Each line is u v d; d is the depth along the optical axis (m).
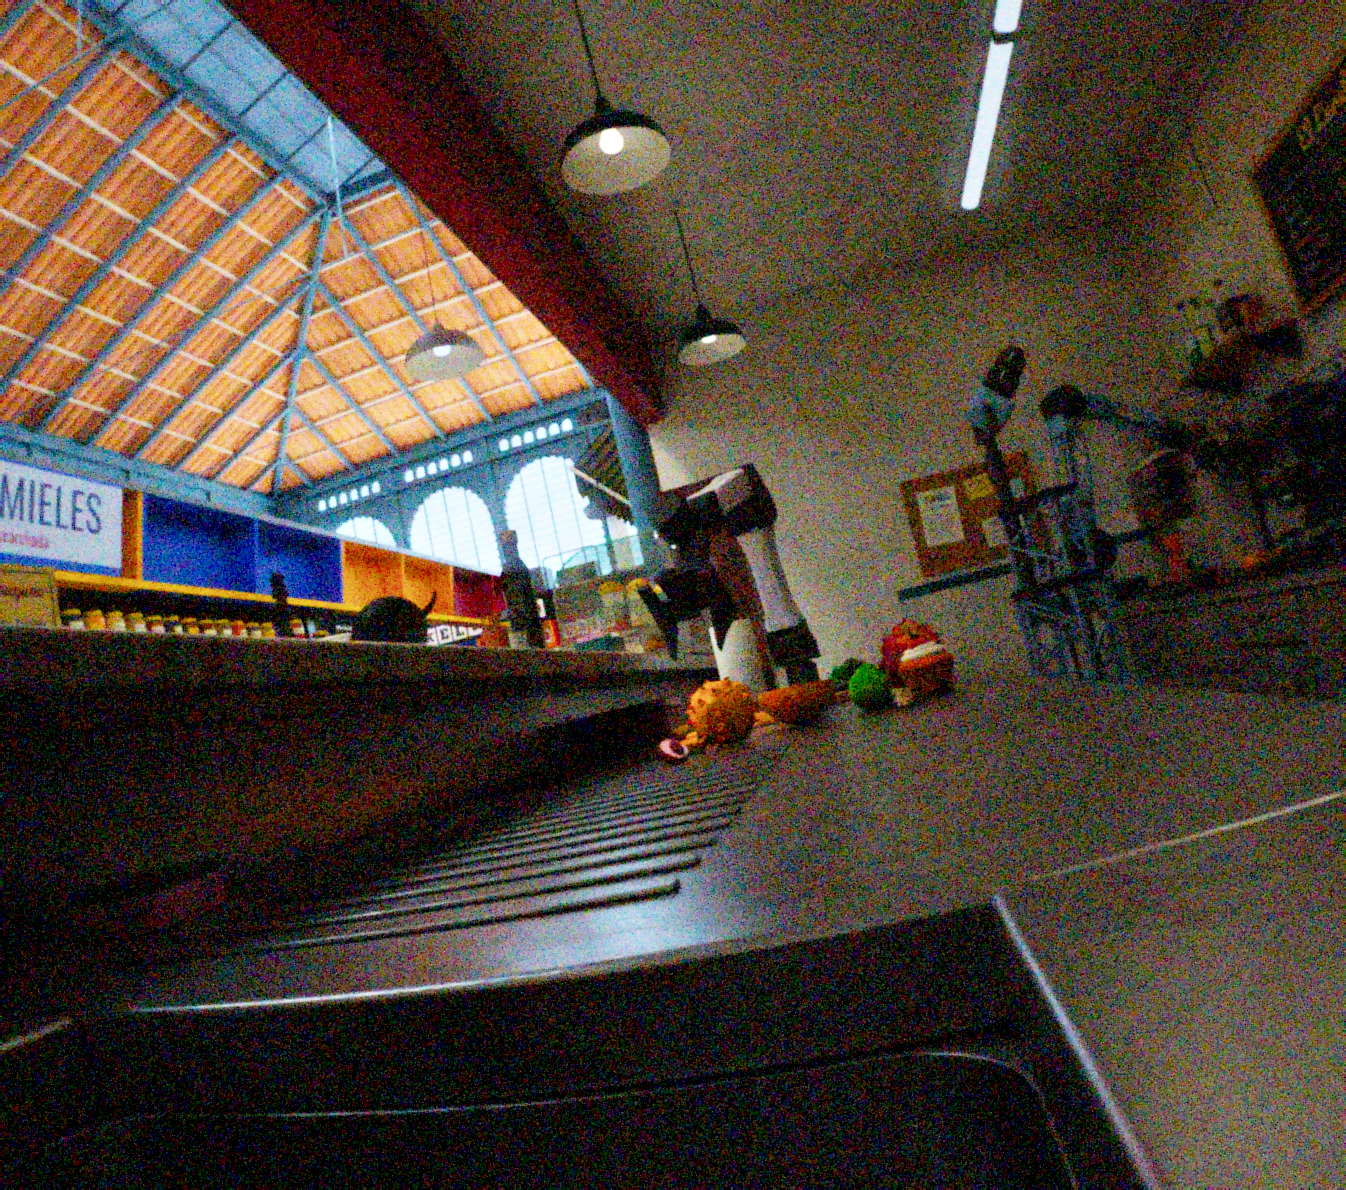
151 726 0.650
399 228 14.526
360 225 14.305
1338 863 0.160
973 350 4.079
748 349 4.312
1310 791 0.218
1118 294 3.938
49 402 13.216
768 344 4.292
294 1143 0.265
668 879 0.350
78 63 8.920
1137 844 0.225
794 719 1.200
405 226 14.484
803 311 4.263
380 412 18.513
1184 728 0.379
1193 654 3.074
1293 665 2.270
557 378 18.409
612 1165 0.242
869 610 4.125
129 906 0.468
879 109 2.843
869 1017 0.229
